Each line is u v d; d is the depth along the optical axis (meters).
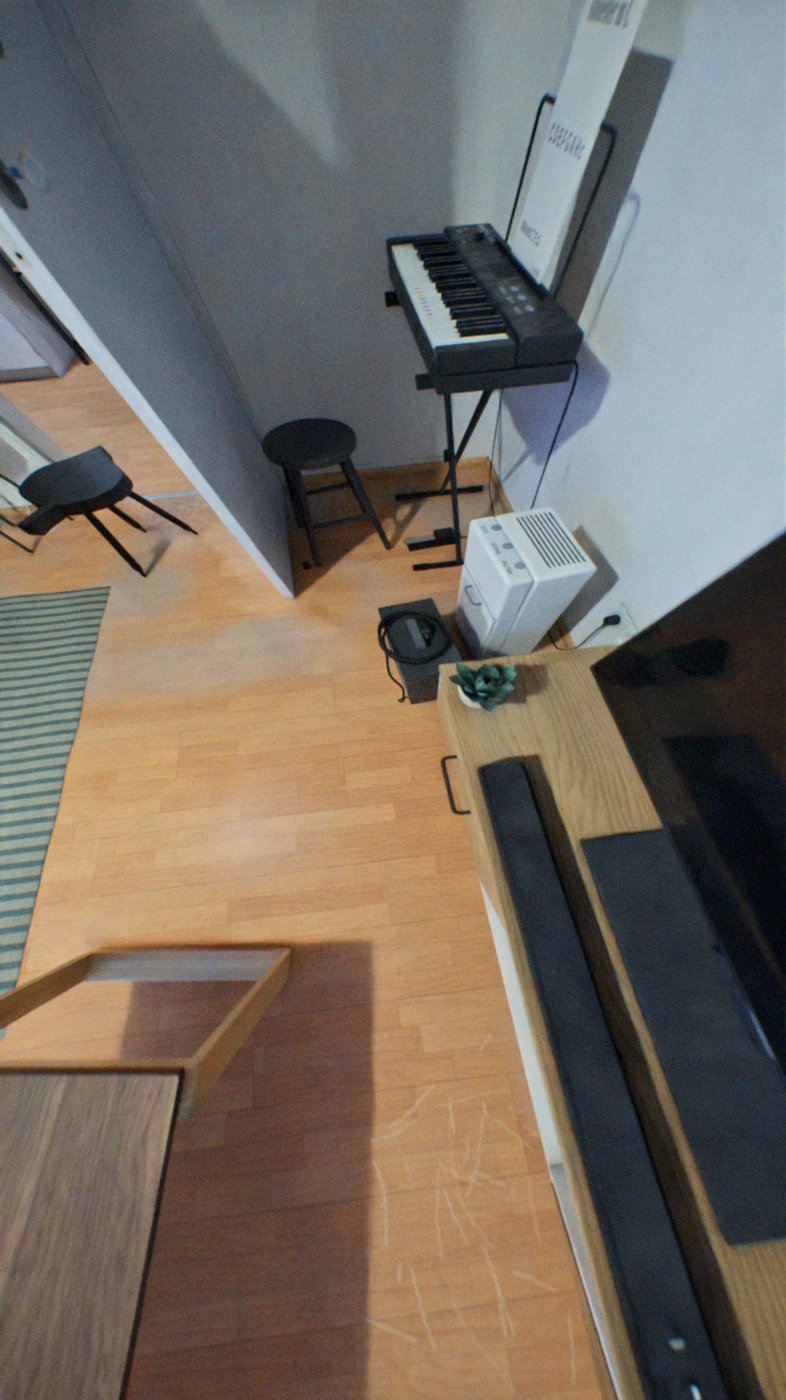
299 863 0.945
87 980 0.835
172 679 1.203
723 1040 0.434
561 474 1.032
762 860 0.339
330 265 0.964
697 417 0.586
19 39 0.533
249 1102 0.751
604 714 0.632
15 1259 0.424
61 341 2.171
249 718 1.131
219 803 1.020
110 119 0.719
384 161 0.813
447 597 1.311
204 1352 0.618
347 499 1.565
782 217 0.428
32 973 0.862
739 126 0.451
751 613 0.301
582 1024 0.413
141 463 1.732
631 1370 0.344
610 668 0.527
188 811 1.014
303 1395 0.596
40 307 1.915
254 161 0.793
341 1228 0.673
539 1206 0.676
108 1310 0.405
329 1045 0.786
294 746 1.086
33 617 1.332
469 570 0.902
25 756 1.096
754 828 0.341
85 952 0.859
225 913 0.902
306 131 0.765
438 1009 0.806
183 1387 0.604
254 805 1.014
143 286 0.735
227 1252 0.665
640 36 0.550
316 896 0.911
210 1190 0.700
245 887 0.926
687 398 0.597
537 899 0.468
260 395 1.253
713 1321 0.354
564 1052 0.403
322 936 0.873
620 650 0.493
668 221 0.567
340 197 0.855
